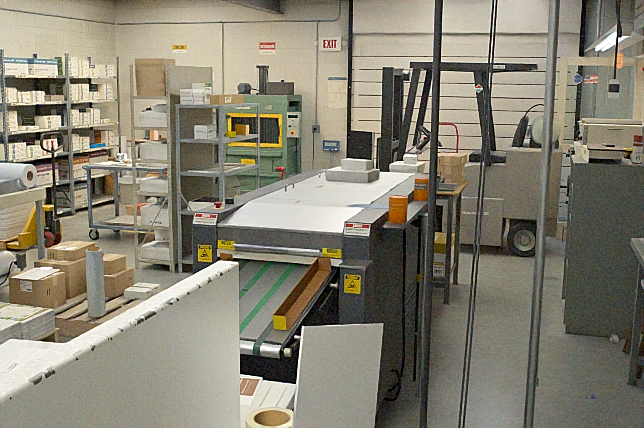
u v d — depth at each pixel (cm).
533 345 318.7
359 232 336.2
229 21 1080.7
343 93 1052.4
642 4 839.2
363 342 76.8
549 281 675.5
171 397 48.3
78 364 38.0
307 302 308.1
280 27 1063.2
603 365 471.6
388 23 1008.5
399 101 847.3
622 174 504.0
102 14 1101.2
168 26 1111.6
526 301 612.0
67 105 949.4
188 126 702.4
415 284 478.0
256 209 377.6
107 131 1053.5
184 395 50.1
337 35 1041.8
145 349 44.7
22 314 471.8
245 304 309.8
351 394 73.0
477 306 596.9
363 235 335.2
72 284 555.2
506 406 410.2
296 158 1030.2
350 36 1025.6
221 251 356.6
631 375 439.1
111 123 1050.9
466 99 1001.4
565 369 464.7
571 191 572.7
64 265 549.8
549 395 425.1
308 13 1048.5
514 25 963.0
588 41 950.7
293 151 1063.4
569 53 957.1
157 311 45.9
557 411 404.0
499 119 992.3
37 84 960.3
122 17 1130.7
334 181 477.3
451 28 986.2
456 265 659.7
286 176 1019.9
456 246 657.0
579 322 527.8
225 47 1091.4
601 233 514.0
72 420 37.7
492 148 849.6
